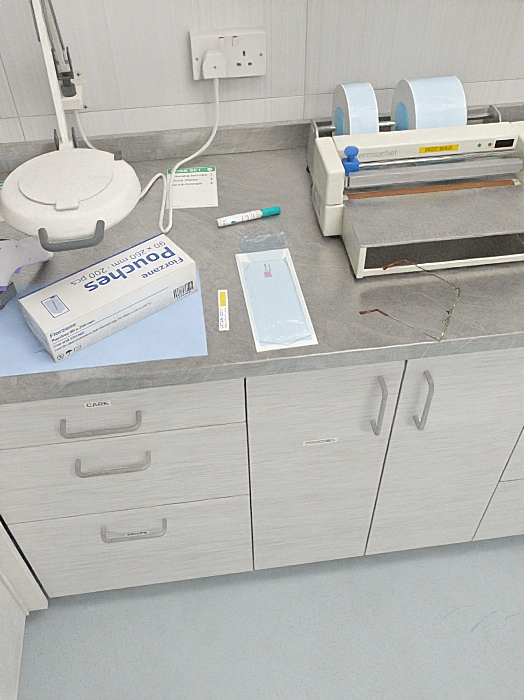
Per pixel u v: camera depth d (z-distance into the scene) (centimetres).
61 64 125.8
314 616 168.0
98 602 171.2
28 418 112.5
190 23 129.4
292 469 134.8
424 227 115.9
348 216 119.0
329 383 116.5
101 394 110.6
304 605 169.9
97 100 138.0
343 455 133.6
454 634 164.5
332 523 153.6
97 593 172.8
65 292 107.5
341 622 166.9
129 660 161.4
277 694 155.7
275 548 158.8
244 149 148.5
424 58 140.8
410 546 167.8
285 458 131.6
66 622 167.8
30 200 94.3
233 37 128.9
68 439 118.1
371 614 168.2
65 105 131.9
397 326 111.0
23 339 110.0
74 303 105.7
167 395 113.0
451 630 165.2
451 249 124.7
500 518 163.2
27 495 128.9
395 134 124.3
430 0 132.4
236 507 142.7
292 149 149.7
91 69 133.2
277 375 113.1
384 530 159.6
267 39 133.6
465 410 128.0
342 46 136.7
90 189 94.9
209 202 135.9
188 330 110.9
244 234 128.7
